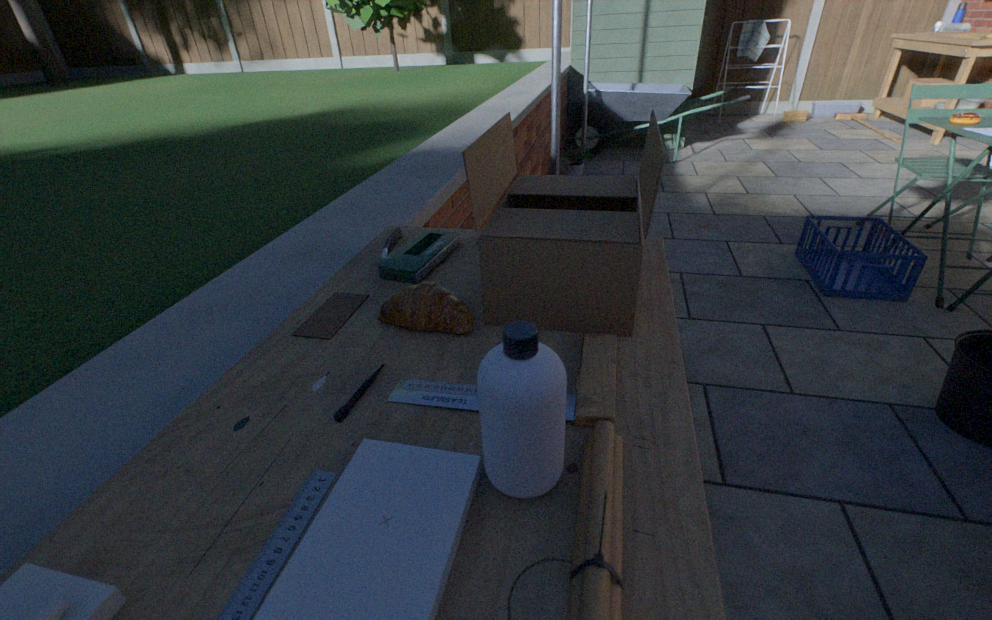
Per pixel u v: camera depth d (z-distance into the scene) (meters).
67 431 0.605
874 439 1.531
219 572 0.375
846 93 5.774
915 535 1.254
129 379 0.691
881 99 5.363
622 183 0.735
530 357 0.354
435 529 0.378
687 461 0.445
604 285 0.586
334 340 0.645
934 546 1.227
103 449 0.575
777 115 5.976
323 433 0.498
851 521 1.297
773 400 1.703
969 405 1.471
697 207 3.377
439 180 1.477
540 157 3.396
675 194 3.635
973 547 1.219
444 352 0.609
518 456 0.375
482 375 0.365
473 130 2.116
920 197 3.332
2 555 0.462
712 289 2.392
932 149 4.337
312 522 0.389
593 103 4.786
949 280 2.353
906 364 1.835
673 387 0.532
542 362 0.357
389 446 0.455
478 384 0.370
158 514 0.423
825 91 5.820
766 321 2.129
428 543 0.368
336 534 0.379
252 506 0.426
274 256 1.042
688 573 0.357
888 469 1.432
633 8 4.301
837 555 1.219
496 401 0.353
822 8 5.394
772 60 5.771
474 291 0.742
